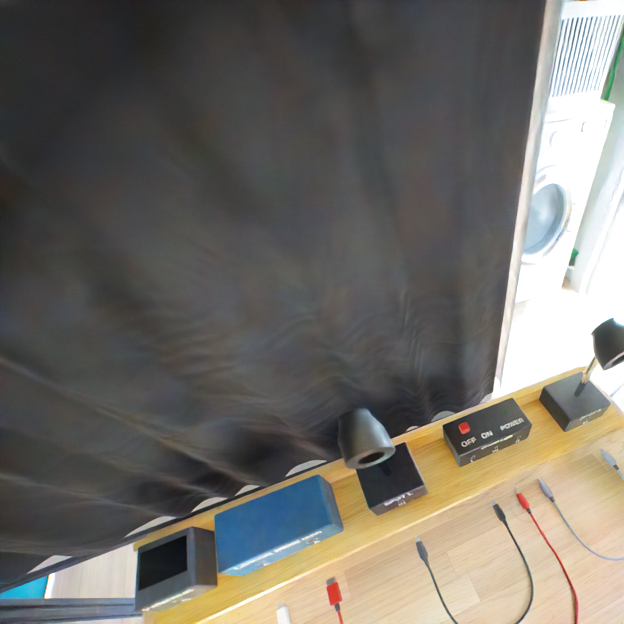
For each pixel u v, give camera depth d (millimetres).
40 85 166
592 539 420
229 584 380
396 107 239
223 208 241
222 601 370
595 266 2007
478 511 441
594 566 402
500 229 364
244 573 376
